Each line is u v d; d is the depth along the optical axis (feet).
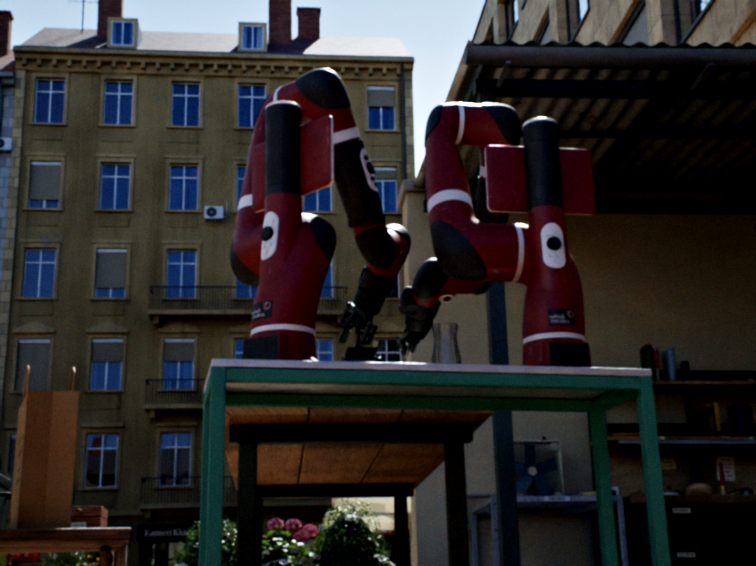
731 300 22.950
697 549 19.188
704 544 19.223
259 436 9.078
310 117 9.011
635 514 19.321
